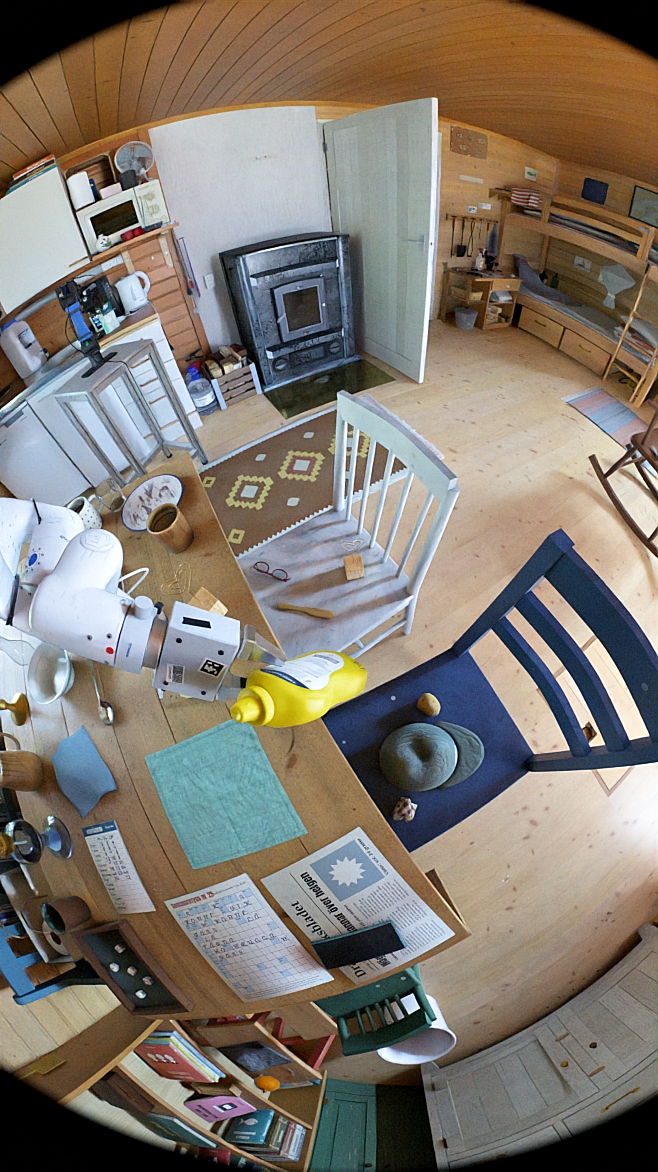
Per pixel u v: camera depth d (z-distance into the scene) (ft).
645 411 6.961
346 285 5.942
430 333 8.641
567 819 3.119
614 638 1.334
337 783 1.611
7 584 0.876
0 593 0.810
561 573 1.497
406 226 4.138
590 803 3.164
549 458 5.907
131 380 4.677
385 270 5.423
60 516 1.304
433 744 2.237
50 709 1.790
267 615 3.086
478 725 2.534
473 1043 1.325
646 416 6.838
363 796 1.571
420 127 2.021
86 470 5.744
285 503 5.582
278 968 1.033
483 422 6.428
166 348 4.880
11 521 1.099
